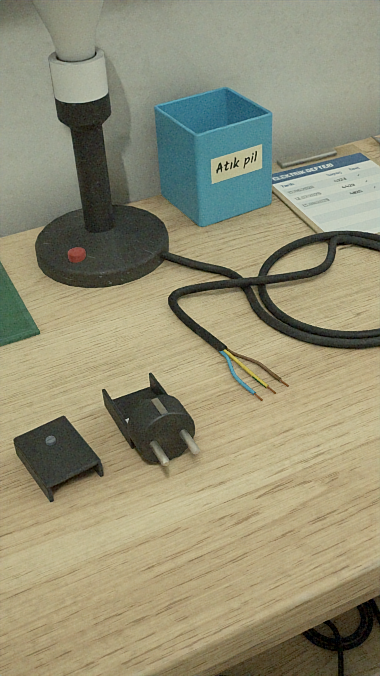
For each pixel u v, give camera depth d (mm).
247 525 448
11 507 466
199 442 500
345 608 507
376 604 1037
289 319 583
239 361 553
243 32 722
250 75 749
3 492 475
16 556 439
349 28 768
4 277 650
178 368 556
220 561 430
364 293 614
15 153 690
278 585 417
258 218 709
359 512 451
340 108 815
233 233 692
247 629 402
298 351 564
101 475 480
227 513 455
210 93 719
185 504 462
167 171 719
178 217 717
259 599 411
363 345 559
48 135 695
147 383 545
